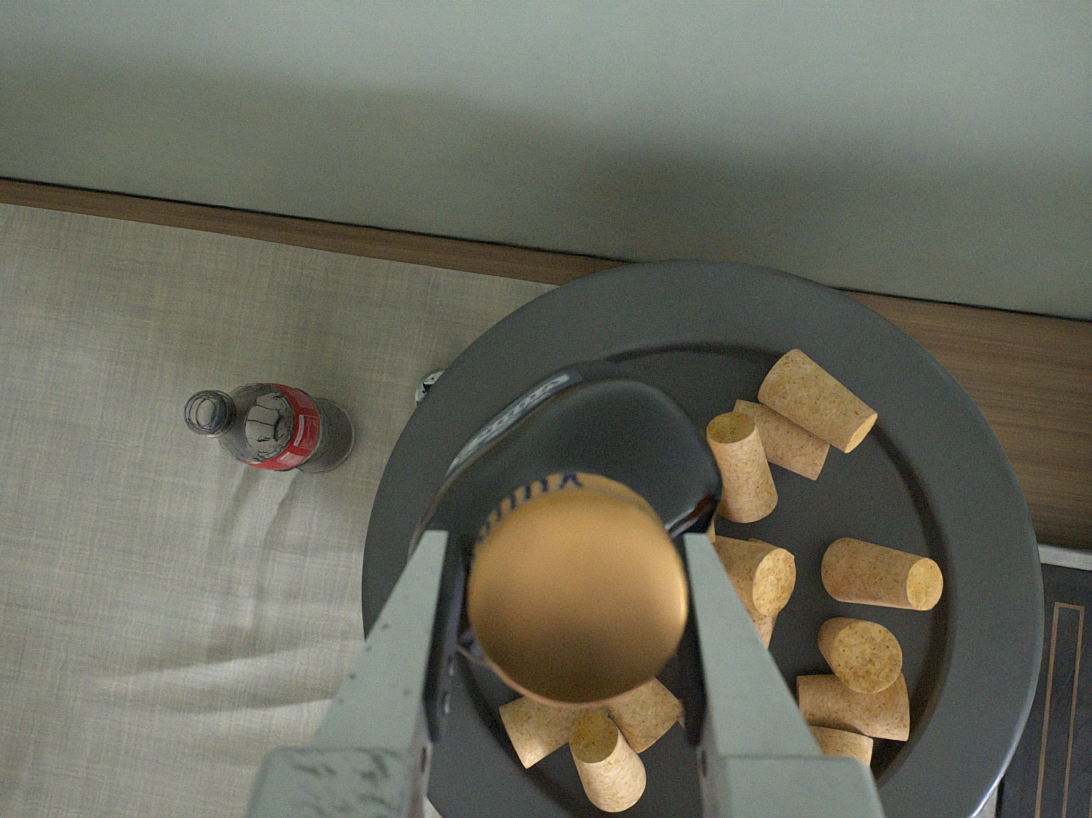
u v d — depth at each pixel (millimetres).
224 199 634
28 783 612
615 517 125
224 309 639
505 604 125
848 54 314
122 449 633
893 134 370
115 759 609
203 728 607
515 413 205
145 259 648
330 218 640
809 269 580
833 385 328
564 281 622
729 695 124
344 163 515
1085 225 435
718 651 131
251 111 457
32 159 610
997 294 570
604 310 361
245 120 471
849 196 444
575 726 325
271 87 422
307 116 451
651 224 538
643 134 408
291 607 611
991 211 435
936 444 345
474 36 342
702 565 145
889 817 331
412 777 113
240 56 393
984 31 288
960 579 338
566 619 125
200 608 616
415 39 352
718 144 406
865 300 604
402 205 579
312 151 503
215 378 633
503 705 348
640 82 358
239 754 603
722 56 328
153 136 521
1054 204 416
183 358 637
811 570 357
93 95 470
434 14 331
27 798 611
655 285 360
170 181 610
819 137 383
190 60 406
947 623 339
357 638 605
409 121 437
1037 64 302
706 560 146
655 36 322
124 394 638
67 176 639
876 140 377
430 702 127
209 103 455
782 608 356
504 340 363
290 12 347
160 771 606
